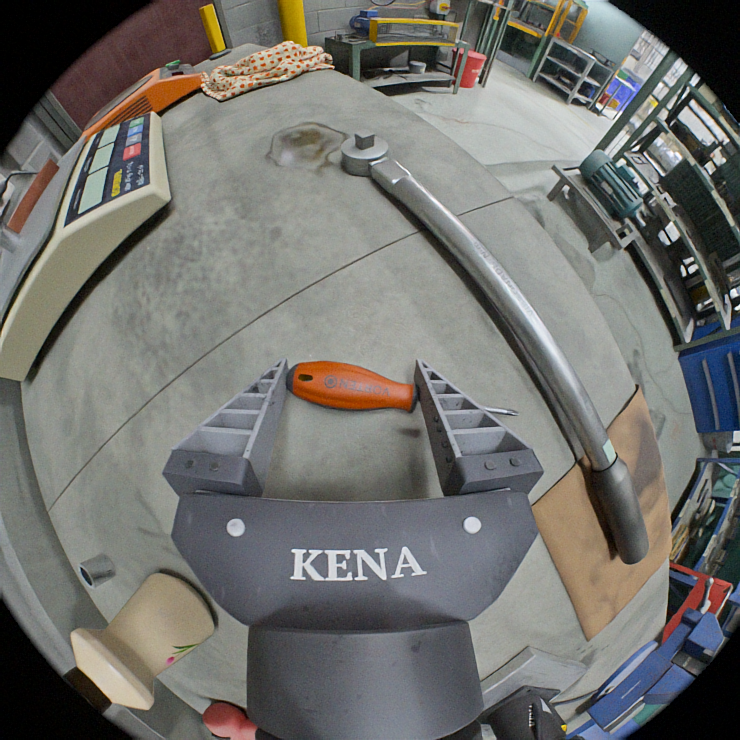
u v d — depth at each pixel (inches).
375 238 7.68
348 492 6.67
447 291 7.52
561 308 7.67
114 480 6.20
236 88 8.50
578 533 6.55
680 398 43.90
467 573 2.40
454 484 3.96
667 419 42.81
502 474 3.70
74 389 6.51
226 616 5.78
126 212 5.74
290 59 8.36
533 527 2.90
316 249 7.55
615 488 5.68
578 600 6.13
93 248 5.61
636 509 5.46
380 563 2.52
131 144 5.80
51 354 6.59
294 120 8.60
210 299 7.22
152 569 5.80
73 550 5.28
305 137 8.35
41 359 6.49
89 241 5.22
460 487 3.72
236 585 2.07
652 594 6.04
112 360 6.79
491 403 7.13
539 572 6.43
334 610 2.03
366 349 7.19
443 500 3.25
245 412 4.58
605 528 6.55
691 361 40.51
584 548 6.49
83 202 4.43
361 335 7.24
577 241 47.49
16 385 5.70
